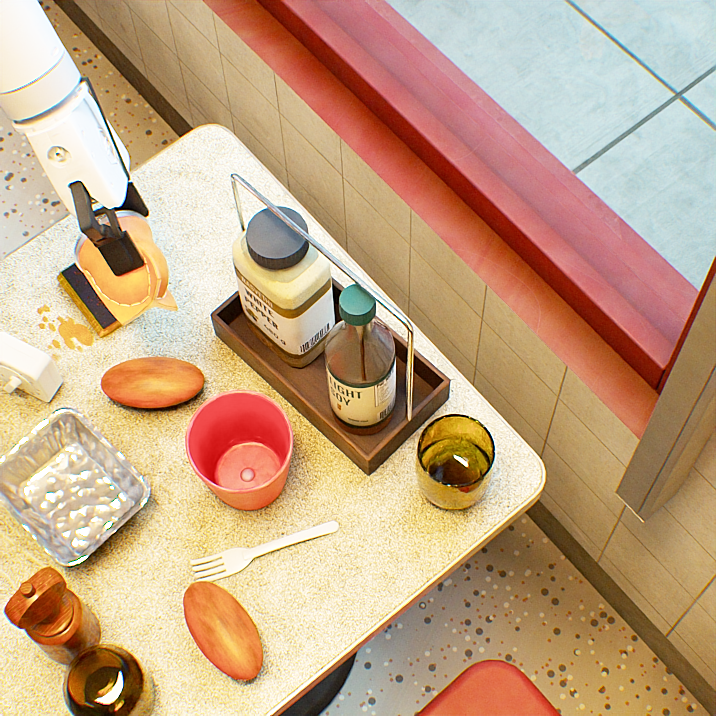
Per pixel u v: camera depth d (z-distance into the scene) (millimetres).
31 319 1385
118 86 2456
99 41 2454
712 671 1782
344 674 1933
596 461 1668
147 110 2428
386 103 1674
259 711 1193
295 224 1139
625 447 1561
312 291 1223
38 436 1278
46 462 1306
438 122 1652
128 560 1261
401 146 1709
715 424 1303
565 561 2016
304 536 1260
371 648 1961
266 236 1186
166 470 1303
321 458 1305
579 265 1552
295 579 1249
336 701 1926
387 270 1889
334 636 1223
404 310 1937
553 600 1988
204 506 1285
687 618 1738
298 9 1742
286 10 1757
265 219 1194
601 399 1538
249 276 1226
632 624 1949
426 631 1971
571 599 1988
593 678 1932
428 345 1360
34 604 1086
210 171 1466
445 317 1808
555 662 1944
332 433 1283
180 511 1283
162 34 2091
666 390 1231
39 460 1297
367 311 1106
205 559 1256
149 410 1328
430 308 1836
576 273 1547
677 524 1571
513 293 1605
